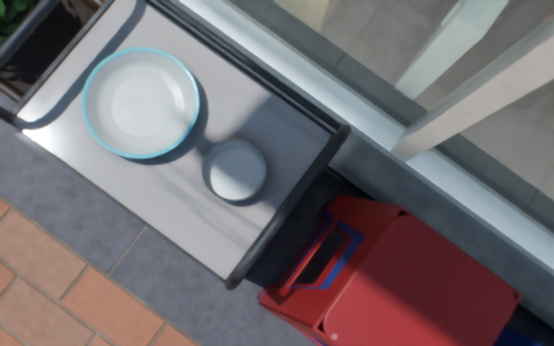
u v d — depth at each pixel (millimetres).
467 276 698
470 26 938
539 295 1244
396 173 1262
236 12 1247
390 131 1230
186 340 1245
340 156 1260
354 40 1367
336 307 683
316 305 738
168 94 853
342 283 702
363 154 1264
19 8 864
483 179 1273
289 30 1359
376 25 1375
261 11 1361
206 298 1260
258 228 840
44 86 850
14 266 1245
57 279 1247
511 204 1224
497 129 1356
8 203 1266
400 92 1338
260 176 848
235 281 717
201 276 1266
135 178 839
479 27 938
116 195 834
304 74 1237
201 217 837
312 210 1302
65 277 1249
